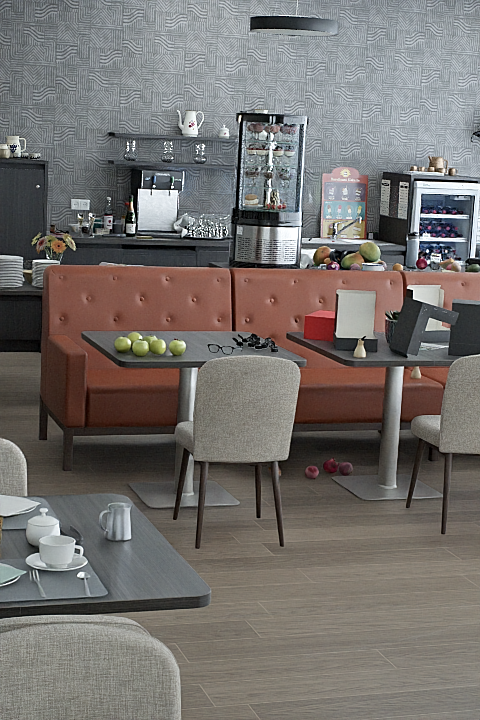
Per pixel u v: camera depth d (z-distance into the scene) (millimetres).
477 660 4961
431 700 4588
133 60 11380
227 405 6015
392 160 12219
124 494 6925
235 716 4385
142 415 7365
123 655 2668
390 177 12042
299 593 5580
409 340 6792
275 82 11776
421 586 5745
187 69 11529
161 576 3331
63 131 11307
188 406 6850
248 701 4504
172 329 7941
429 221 12291
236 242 9249
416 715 4463
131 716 2660
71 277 7785
